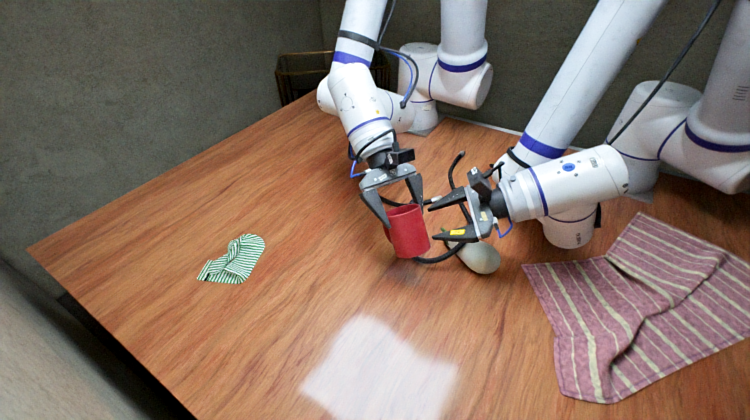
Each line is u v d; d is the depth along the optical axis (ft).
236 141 4.158
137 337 2.253
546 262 2.679
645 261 2.658
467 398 1.945
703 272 2.507
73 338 3.156
